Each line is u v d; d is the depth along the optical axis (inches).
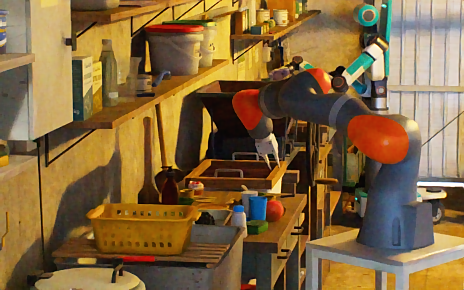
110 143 194.40
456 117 389.57
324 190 287.58
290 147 251.10
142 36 212.54
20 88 135.33
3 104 135.89
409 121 181.38
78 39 176.89
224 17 281.51
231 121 248.70
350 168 358.36
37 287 145.74
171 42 207.27
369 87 338.14
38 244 162.01
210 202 209.53
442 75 391.43
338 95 186.90
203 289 159.52
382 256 176.21
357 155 358.10
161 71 202.32
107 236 161.35
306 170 249.13
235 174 229.91
